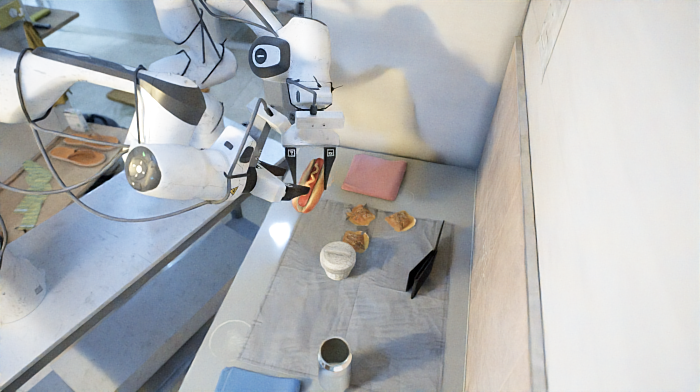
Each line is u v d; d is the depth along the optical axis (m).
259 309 1.036
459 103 1.288
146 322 1.642
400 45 1.211
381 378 0.930
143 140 0.734
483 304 0.886
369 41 1.224
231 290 1.071
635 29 0.437
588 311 0.426
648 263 0.336
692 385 0.264
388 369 0.944
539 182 0.689
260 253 1.150
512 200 0.792
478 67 1.203
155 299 1.710
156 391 1.575
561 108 0.643
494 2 1.084
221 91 3.310
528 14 1.065
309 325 1.010
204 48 1.279
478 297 0.957
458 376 0.937
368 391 0.911
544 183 0.660
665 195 0.330
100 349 1.566
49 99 0.716
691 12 0.340
